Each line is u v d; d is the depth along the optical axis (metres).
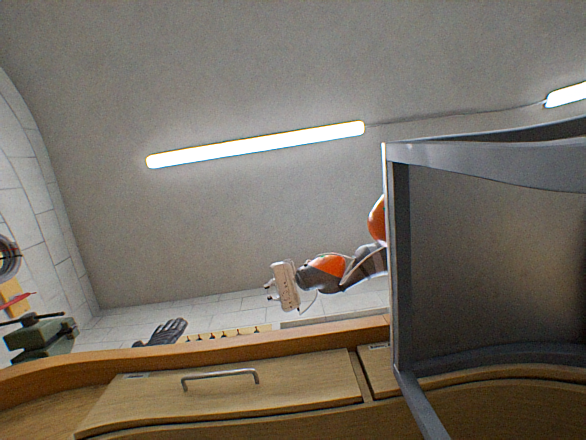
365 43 2.008
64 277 2.164
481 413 0.559
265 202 2.300
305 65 2.046
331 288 1.182
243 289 2.496
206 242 2.380
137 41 1.976
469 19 1.973
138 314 2.368
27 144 2.011
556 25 2.014
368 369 0.621
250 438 0.566
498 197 0.480
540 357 0.537
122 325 2.228
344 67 2.052
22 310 1.774
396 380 0.577
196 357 0.707
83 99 2.070
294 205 2.310
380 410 0.551
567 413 0.550
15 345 0.785
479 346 0.560
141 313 2.378
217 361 0.711
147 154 2.190
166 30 1.962
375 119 2.149
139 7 1.920
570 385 0.546
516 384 0.541
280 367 0.669
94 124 2.121
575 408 0.547
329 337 0.697
